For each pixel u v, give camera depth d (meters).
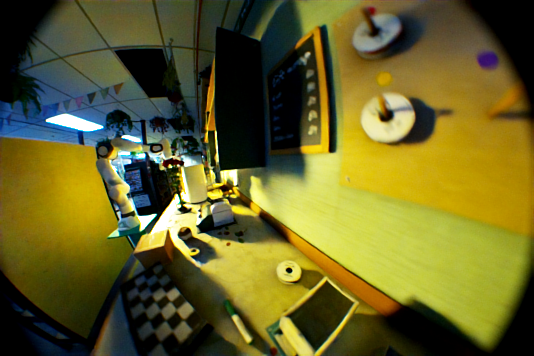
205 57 0.890
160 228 0.573
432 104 0.062
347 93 0.172
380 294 0.158
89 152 0.566
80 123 0.864
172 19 0.344
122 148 0.535
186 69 1.003
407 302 0.105
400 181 0.131
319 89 0.229
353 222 0.237
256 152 0.529
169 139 4.490
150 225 1.980
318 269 0.332
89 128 1.167
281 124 0.395
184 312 0.169
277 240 0.507
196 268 0.345
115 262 0.708
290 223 0.475
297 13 0.169
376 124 0.132
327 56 0.180
